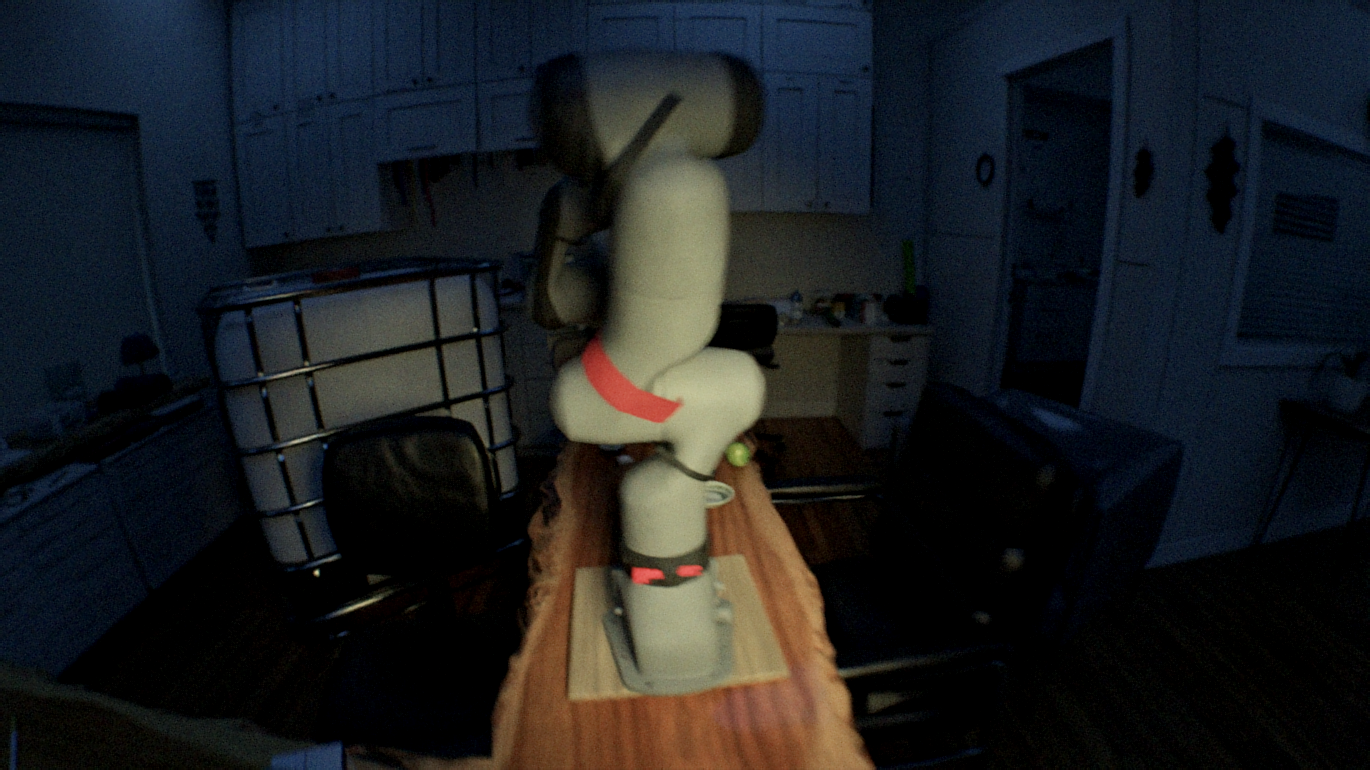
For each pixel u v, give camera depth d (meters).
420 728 0.907
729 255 3.428
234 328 1.351
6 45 1.129
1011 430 0.946
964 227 2.930
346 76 2.577
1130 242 1.695
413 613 1.864
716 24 2.643
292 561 1.572
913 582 1.122
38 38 1.262
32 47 1.247
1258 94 1.383
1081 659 1.572
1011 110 2.371
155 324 2.243
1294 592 1.674
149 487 1.708
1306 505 1.992
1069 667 1.547
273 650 1.594
